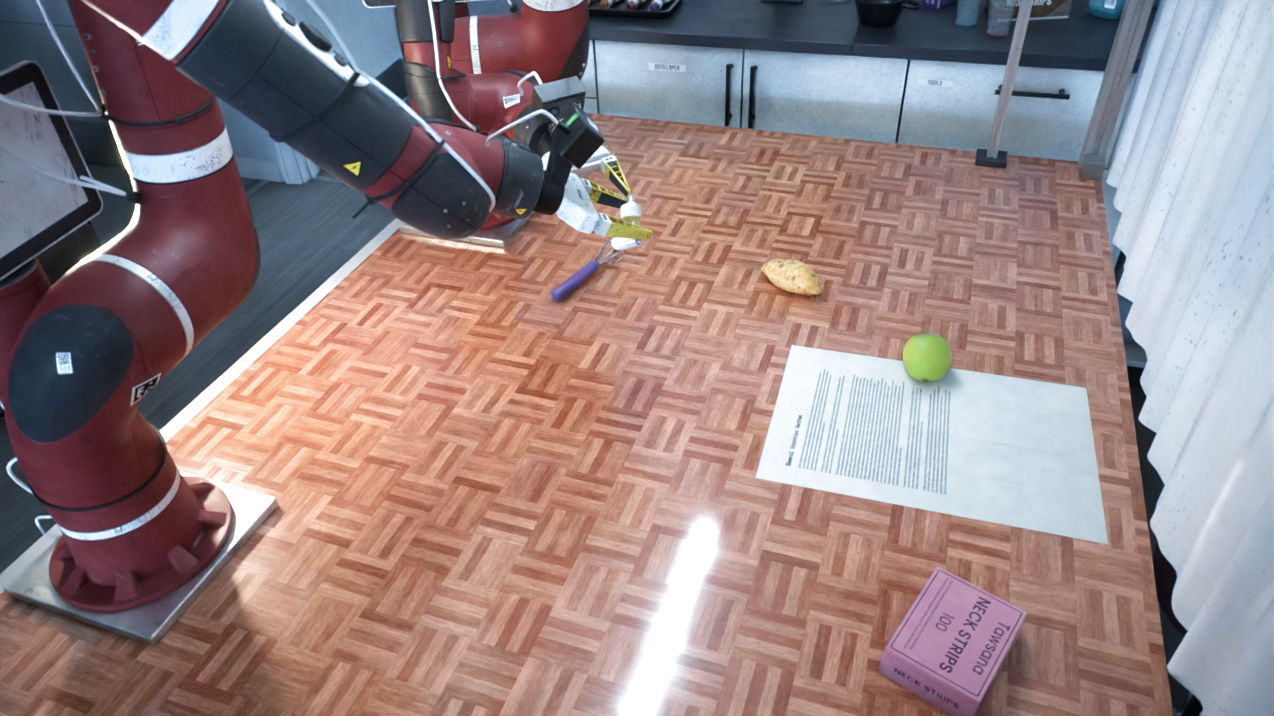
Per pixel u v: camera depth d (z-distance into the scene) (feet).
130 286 2.838
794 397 4.179
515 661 3.128
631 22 7.372
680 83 7.404
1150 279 4.272
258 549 3.592
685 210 5.669
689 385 4.286
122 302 2.801
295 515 3.731
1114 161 5.605
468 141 3.217
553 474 3.852
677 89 7.444
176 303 2.940
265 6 2.379
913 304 4.733
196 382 8.708
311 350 4.657
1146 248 4.494
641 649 3.143
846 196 5.717
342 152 2.585
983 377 4.230
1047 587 3.271
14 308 2.767
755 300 4.832
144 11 2.218
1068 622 3.150
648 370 4.393
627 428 4.063
